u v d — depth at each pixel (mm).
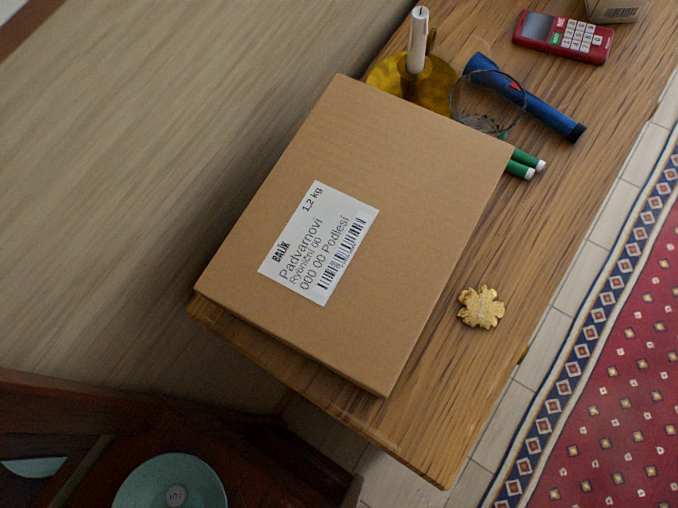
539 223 576
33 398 369
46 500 483
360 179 480
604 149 603
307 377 531
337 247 457
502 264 561
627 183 1617
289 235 464
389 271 447
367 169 483
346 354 424
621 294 1485
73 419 431
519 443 1361
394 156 487
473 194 468
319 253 456
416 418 511
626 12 645
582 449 1351
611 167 594
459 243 452
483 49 664
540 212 580
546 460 1346
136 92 367
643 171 1628
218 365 819
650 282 1495
